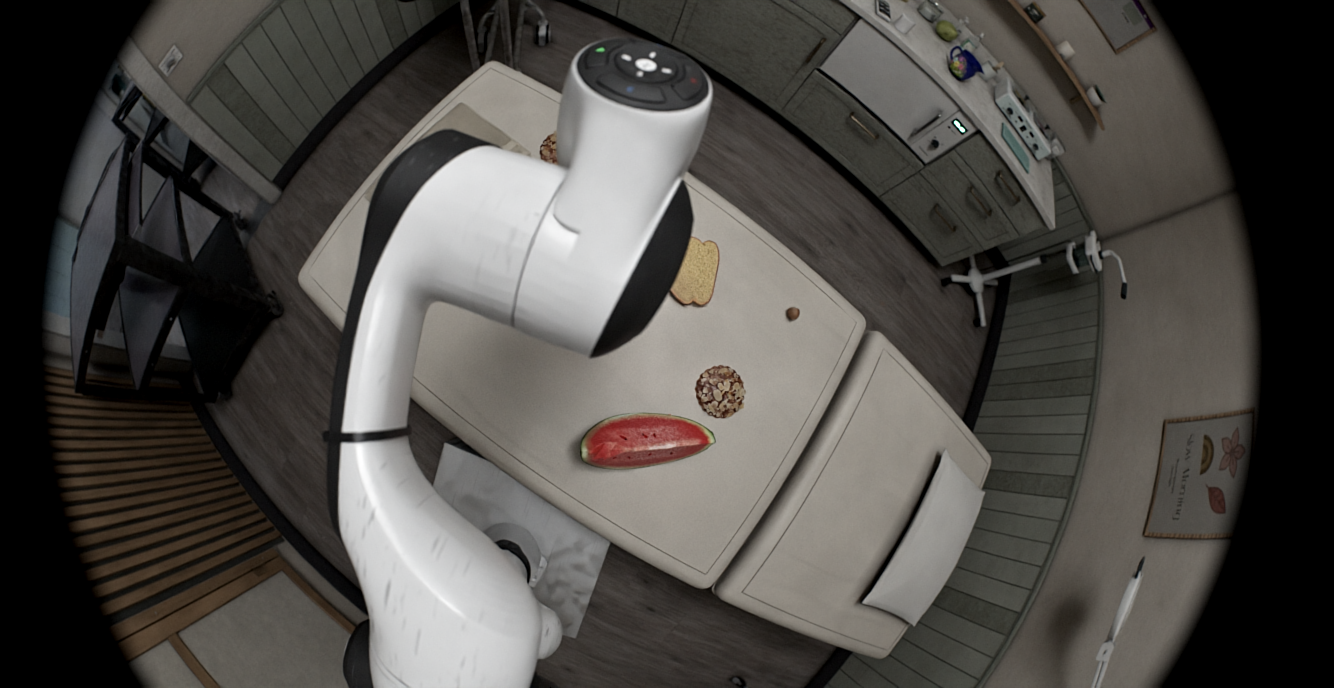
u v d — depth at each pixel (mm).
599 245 191
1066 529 838
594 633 1370
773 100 1593
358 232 708
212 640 333
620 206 188
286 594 787
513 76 809
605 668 1355
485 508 878
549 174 199
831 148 1632
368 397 181
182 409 882
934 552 772
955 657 940
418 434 1341
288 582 844
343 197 1355
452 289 202
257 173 1049
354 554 162
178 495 594
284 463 1192
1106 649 260
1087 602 540
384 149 1408
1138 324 793
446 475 869
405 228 181
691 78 179
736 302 837
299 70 908
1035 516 1029
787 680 1481
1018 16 697
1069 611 597
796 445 834
